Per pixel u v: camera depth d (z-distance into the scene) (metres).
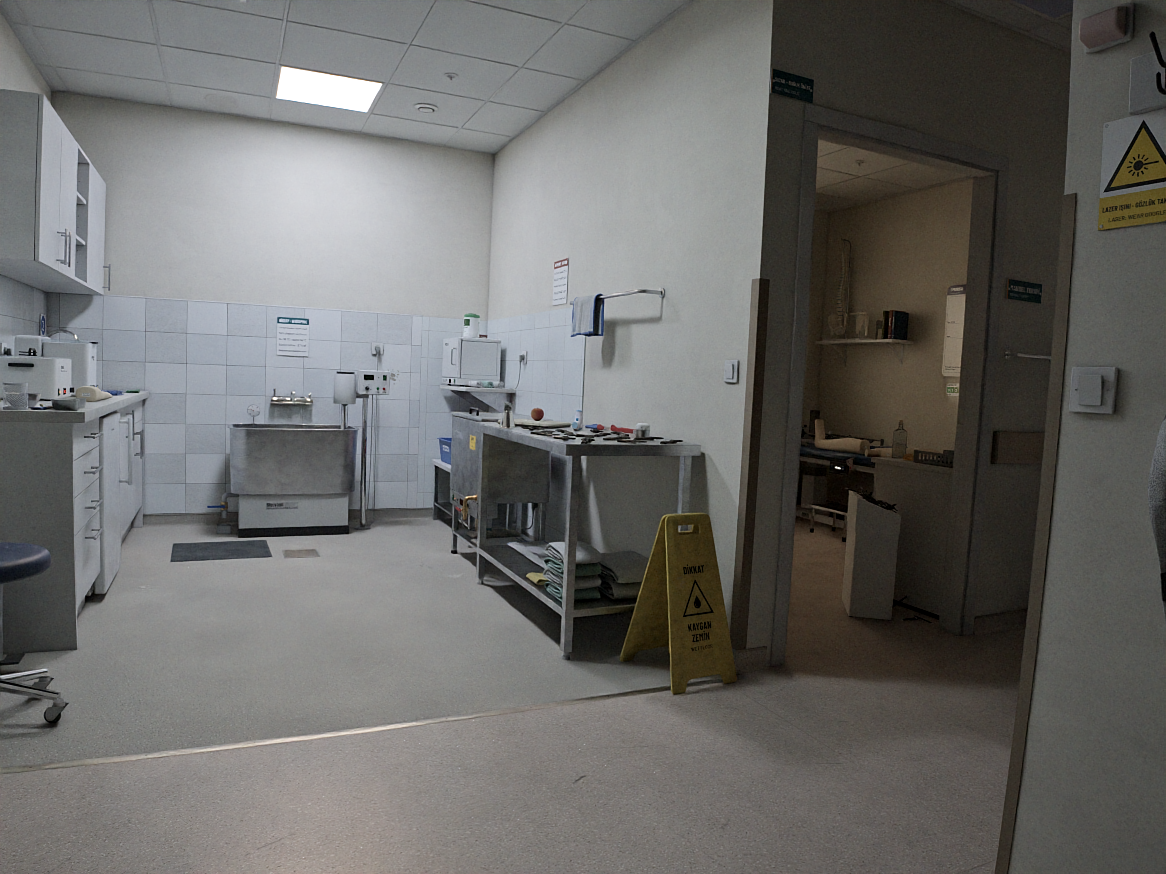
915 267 6.204
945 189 5.926
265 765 2.088
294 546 4.701
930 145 3.144
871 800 2.047
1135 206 1.326
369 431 5.577
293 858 1.688
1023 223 3.439
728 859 1.767
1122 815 1.330
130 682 2.569
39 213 3.126
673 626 2.772
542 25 3.584
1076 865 1.404
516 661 2.982
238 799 1.910
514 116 4.907
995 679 2.965
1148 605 1.305
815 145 2.899
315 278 5.335
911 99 3.097
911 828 1.912
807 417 7.220
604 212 4.056
